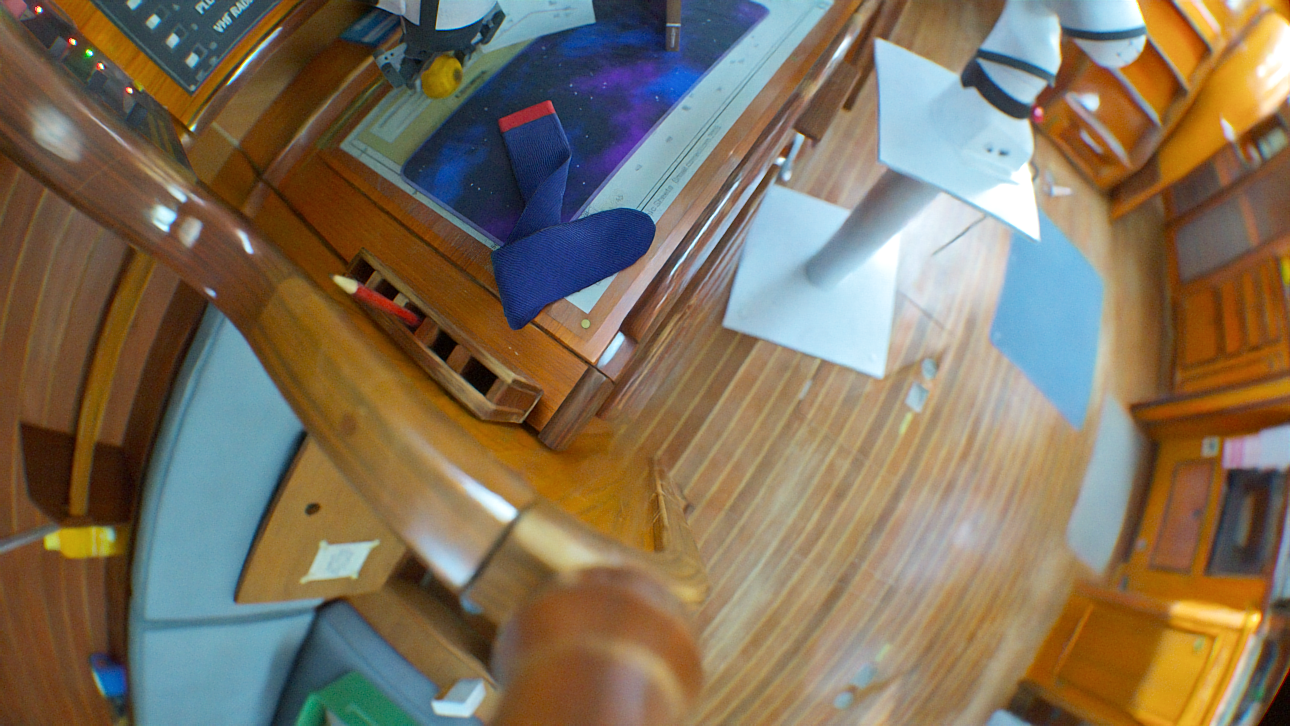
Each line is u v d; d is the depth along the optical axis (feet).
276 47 0.829
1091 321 3.524
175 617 1.008
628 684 0.205
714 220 1.050
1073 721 1.468
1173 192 3.434
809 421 3.616
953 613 2.954
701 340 3.861
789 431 3.606
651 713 0.185
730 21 1.345
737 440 3.623
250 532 1.450
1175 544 1.676
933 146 1.605
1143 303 3.470
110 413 1.154
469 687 2.167
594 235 1.131
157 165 0.309
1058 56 0.870
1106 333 3.464
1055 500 3.077
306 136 1.327
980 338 3.652
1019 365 3.518
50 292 0.669
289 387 0.432
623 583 0.317
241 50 0.745
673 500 1.251
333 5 1.447
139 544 0.917
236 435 1.276
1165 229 3.633
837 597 3.176
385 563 2.397
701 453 3.617
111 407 1.158
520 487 0.445
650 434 3.687
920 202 2.143
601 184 1.175
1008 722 2.094
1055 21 0.794
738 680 3.041
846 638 3.050
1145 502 2.610
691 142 1.212
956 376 3.583
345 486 1.825
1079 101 3.403
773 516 3.432
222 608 1.302
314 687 1.900
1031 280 3.742
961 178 1.556
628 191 1.180
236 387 1.231
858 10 1.274
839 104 1.298
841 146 4.309
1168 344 3.225
